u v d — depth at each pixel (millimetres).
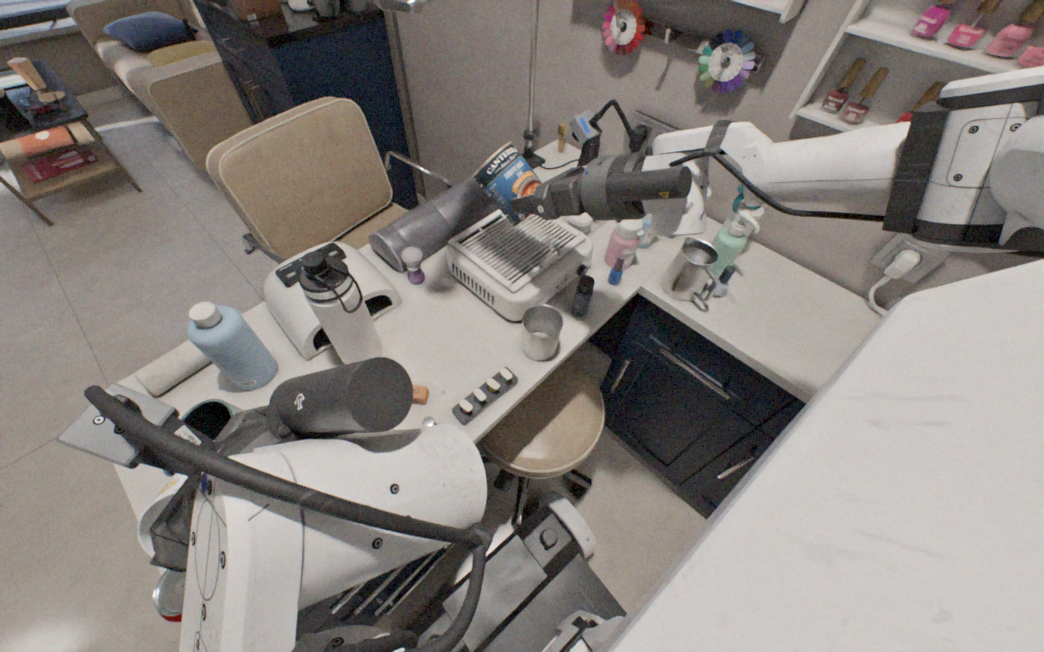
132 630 1098
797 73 764
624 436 1357
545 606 1020
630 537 1271
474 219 962
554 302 854
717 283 777
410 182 2066
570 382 1057
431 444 212
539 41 1119
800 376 764
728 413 938
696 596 58
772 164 417
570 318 829
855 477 62
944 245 336
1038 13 527
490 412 701
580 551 1131
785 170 410
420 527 171
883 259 812
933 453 59
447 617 966
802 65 752
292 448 177
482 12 1200
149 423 147
